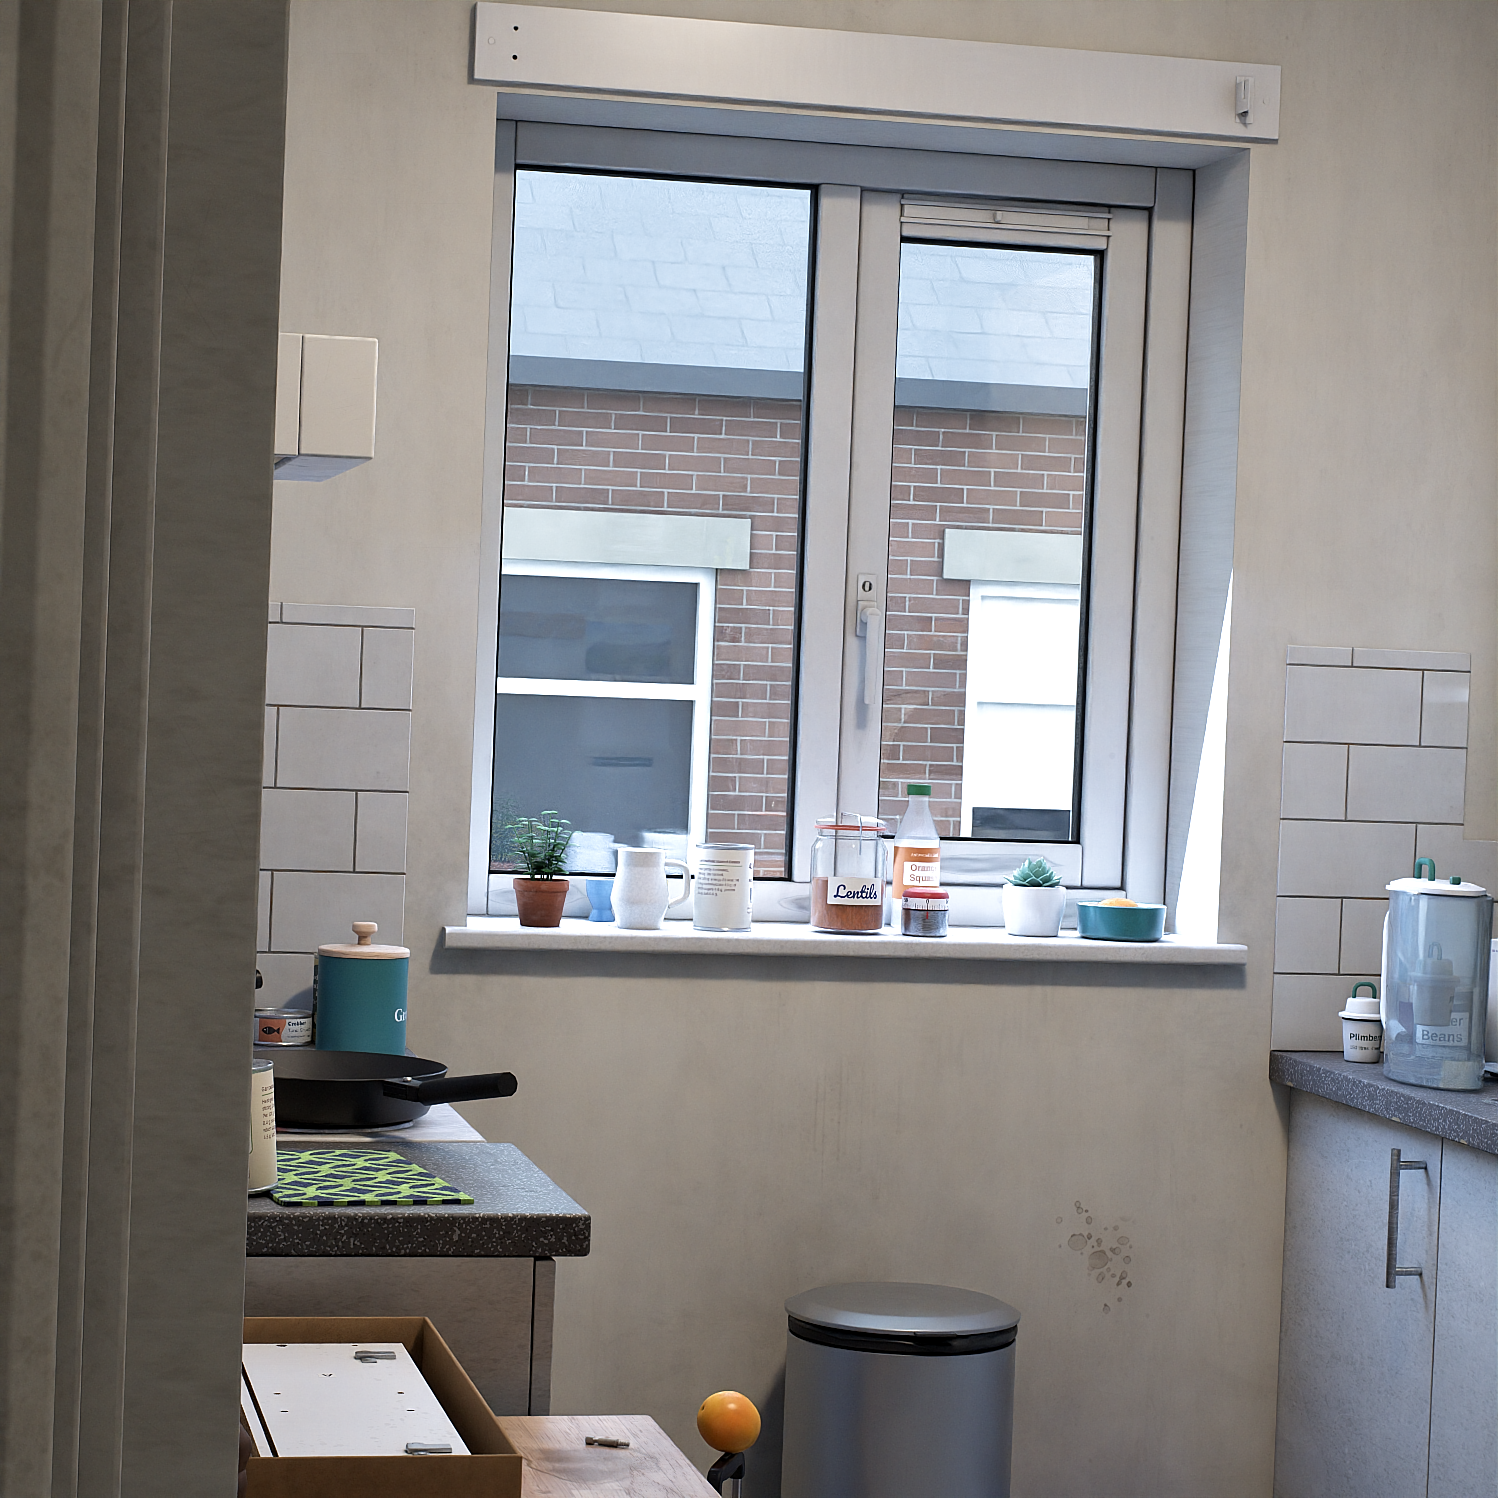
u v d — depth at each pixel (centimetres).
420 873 444.8
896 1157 459.5
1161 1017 466.8
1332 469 469.6
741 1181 455.1
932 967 459.7
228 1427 93.6
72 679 78.4
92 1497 84.4
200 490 92.6
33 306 77.7
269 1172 310.2
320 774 441.1
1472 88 472.2
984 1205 462.3
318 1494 243.2
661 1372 453.6
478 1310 305.4
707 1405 380.5
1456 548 473.8
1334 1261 453.7
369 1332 295.5
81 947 79.4
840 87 451.6
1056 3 459.3
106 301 79.1
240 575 93.0
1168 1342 468.4
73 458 78.2
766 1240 456.0
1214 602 473.3
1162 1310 468.1
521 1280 306.2
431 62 441.9
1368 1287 442.6
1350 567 470.6
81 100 78.0
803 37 450.3
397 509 442.7
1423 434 472.2
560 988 449.1
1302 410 468.4
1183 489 486.9
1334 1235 454.0
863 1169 458.6
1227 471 470.1
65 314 78.0
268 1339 293.7
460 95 442.8
